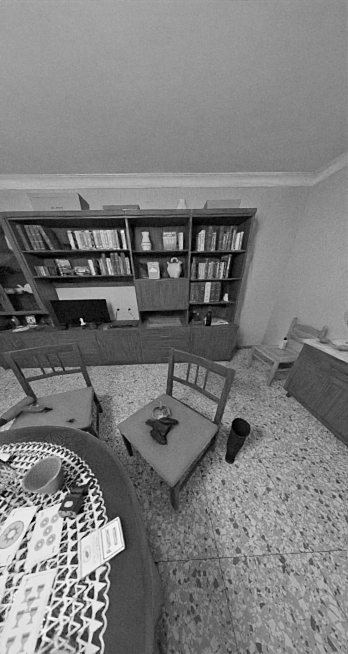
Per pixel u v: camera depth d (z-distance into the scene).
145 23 0.588
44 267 1.688
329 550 0.711
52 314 1.950
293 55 0.685
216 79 0.763
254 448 1.131
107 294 2.093
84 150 1.174
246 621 0.570
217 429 0.875
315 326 1.652
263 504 0.857
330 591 0.620
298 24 0.599
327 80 0.777
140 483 0.955
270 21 0.591
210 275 1.772
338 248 1.401
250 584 0.638
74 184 1.525
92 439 0.601
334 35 0.629
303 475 0.975
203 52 0.669
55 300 1.889
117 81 0.762
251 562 0.686
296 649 0.526
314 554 0.702
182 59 0.689
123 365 2.215
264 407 1.472
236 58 0.690
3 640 0.268
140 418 0.944
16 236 1.515
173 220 1.551
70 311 1.963
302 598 0.608
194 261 1.685
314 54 0.683
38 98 0.826
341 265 1.385
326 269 1.512
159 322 2.097
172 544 0.736
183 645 0.535
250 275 2.033
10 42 0.628
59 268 1.735
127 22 0.585
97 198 1.595
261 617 0.576
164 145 1.146
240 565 0.680
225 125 1.002
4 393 1.728
